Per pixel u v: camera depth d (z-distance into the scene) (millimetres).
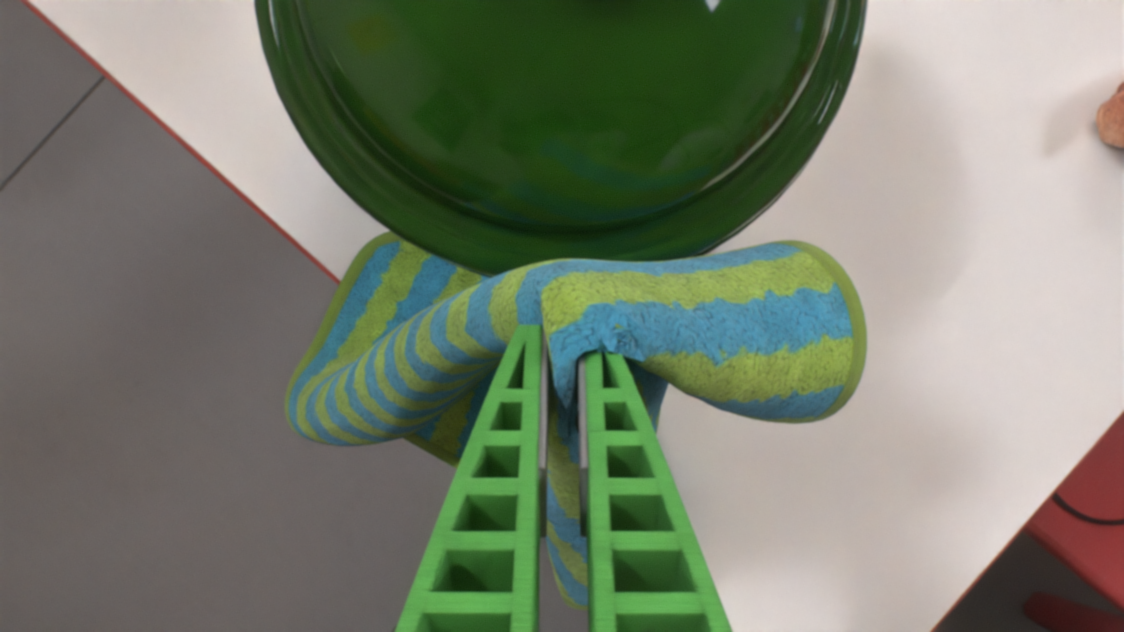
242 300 1071
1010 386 350
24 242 1062
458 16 183
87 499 1065
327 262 341
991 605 1104
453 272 335
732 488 346
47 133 1063
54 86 1064
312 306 1074
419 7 185
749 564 347
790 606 347
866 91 348
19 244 1062
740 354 174
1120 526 669
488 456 139
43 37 1063
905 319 349
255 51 340
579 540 247
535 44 183
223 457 1071
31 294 1063
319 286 1075
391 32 188
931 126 349
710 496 346
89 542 1065
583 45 183
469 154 193
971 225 350
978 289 350
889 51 349
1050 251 351
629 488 130
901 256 349
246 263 1072
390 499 1078
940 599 349
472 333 190
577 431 154
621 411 146
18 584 1062
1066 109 351
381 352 254
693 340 167
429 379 231
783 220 347
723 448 346
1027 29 351
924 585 349
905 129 349
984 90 350
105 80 1066
